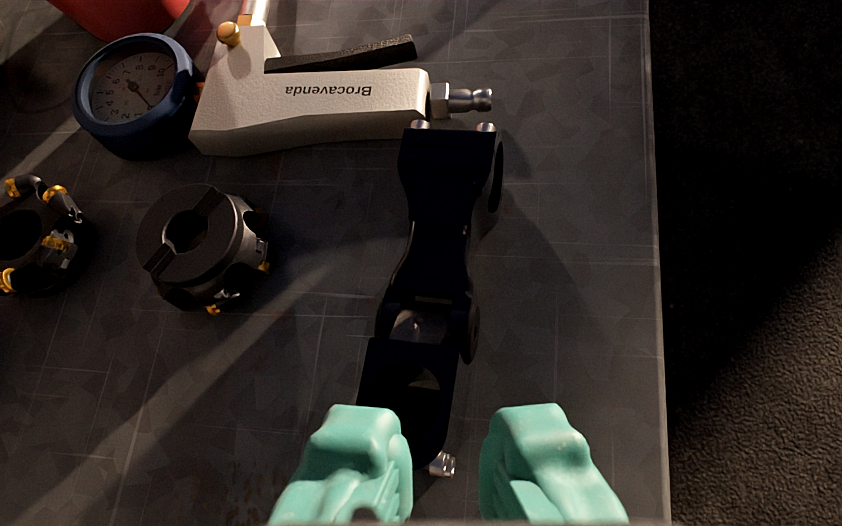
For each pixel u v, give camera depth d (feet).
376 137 1.036
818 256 3.626
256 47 1.071
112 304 1.026
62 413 0.966
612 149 0.969
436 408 0.864
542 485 0.342
